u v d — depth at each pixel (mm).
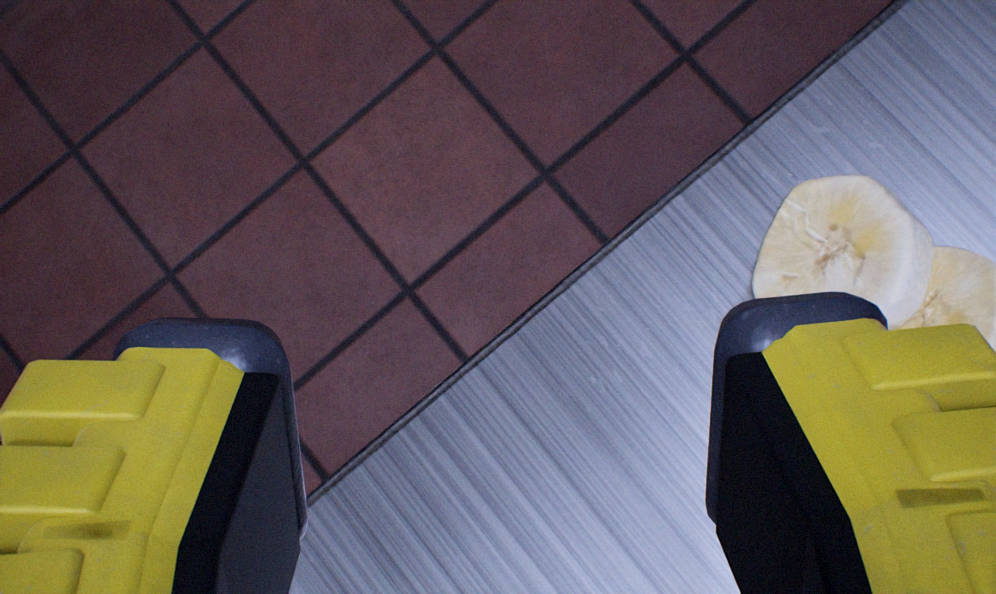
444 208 1338
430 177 1347
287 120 1386
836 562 98
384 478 369
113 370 115
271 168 1379
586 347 366
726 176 367
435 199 1341
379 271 1339
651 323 364
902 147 360
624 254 369
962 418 107
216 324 120
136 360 117
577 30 1346
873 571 97
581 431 362
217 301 1364
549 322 369
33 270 1406
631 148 1314
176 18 1429
